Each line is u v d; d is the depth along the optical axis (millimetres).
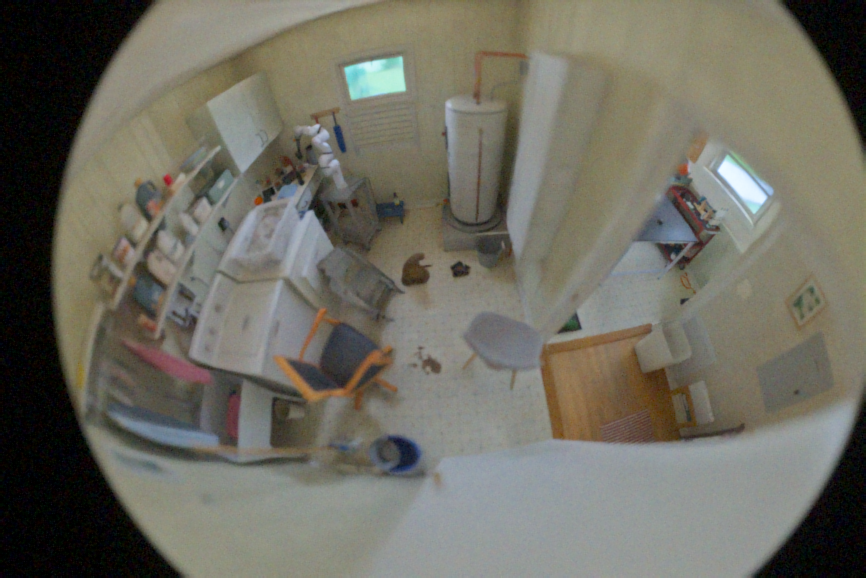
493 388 1920
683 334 1636
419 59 1641
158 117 503
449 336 2181
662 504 241
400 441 1646
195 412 838
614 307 2337
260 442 1016
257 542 216
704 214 1974
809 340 437
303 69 1444
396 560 241
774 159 201
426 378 1962
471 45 1572
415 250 2732
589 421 1719
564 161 1052
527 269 2211
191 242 966
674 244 2654
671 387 1786
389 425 1719
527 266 2204
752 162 263
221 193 1214
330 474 1207
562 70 695
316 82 1598
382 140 2301
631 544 171
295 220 1694
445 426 1738
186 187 975
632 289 2461
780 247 717
